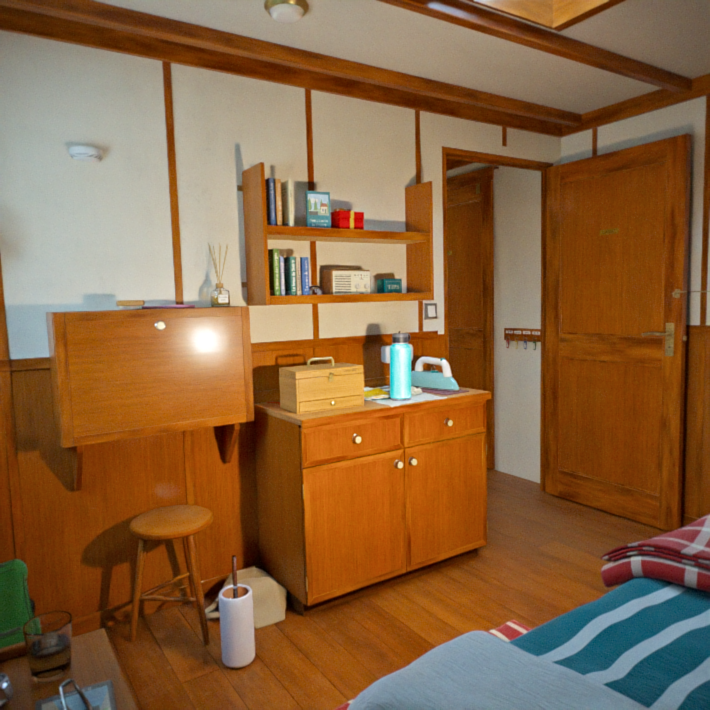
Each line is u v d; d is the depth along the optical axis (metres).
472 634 1.044
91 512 2.235
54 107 2.080
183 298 2.372
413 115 2.934
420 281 2.884
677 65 2.703
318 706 1.804
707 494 2.982
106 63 2.161
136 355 2.105
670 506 3.001
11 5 1.887
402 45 2.408
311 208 2.517
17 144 2.026
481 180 4.024
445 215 3.089
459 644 1.010
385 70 2.642
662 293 2.956
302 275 2.485
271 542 2.496
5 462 2.070
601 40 2.412
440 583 2.557
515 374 3.981
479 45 2.428
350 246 2.784
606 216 3.185
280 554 2.428
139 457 2.319
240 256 2.491
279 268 2.435
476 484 2.708
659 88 3.003
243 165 2.472
